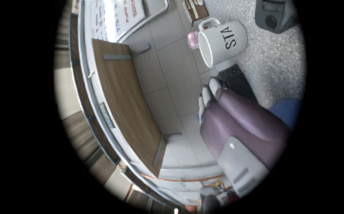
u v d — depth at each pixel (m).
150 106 0.427
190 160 0.446
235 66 0.163
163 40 0.374
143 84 0.417
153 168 0.242
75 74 0.429
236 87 0.140
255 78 0.109
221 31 0.112
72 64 0.402
